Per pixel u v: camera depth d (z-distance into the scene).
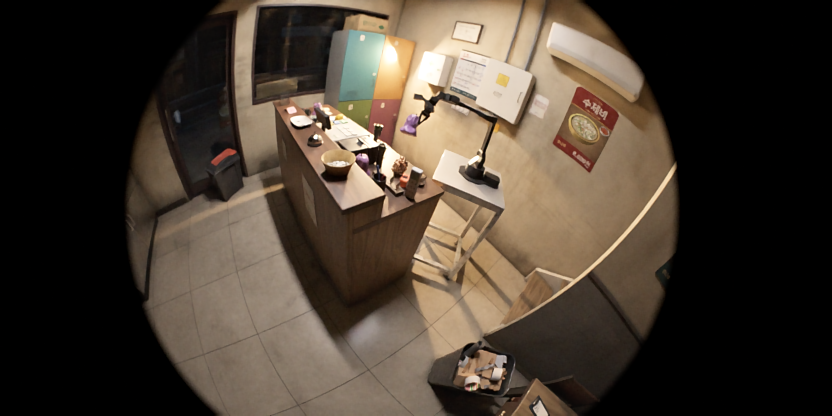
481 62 1.467
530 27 0.927
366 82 1.952
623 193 0.873
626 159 0.782
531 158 1.514
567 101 1.044
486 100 1.522
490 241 2.169
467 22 1.307
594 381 0.518
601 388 0.451
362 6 1.464
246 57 1.158
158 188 1.070
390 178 0.975
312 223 1.243
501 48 1.248
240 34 0.918
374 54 1.730
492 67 1.323
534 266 1.779
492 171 1.457
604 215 1.065
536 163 1.491
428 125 2.301
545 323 0.872
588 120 0.960
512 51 1.189
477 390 0.745
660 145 0.475
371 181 0.801
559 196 1.400
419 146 2.538
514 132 1.553
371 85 2.020
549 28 0.807
